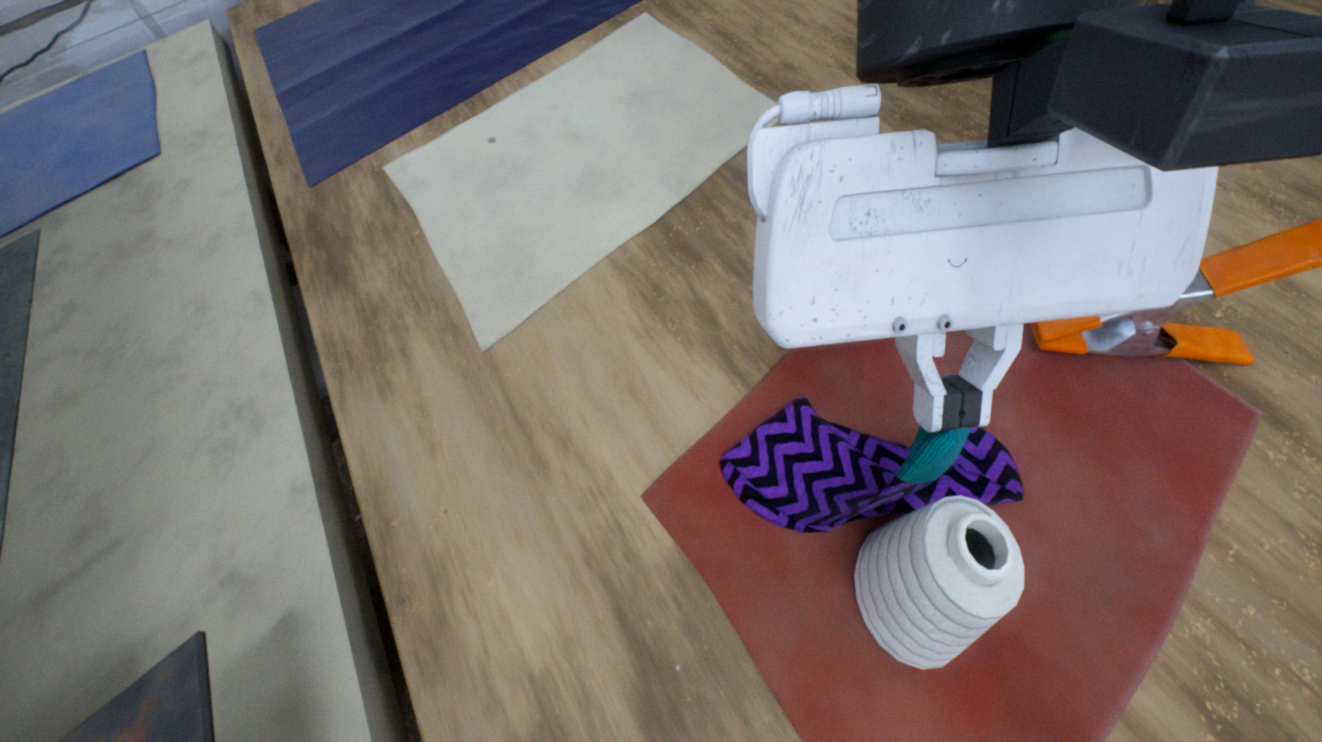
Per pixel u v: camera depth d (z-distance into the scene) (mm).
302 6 771
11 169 608
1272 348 354
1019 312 207
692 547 318
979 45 164
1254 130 106
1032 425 340
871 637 286
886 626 260
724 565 311
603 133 544
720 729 271
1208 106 103
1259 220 412
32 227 548
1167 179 195
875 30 189
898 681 274
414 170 538
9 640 327
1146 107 113
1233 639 272
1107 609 280
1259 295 377
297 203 530
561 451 361
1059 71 136
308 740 285
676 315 413
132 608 330
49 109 674
